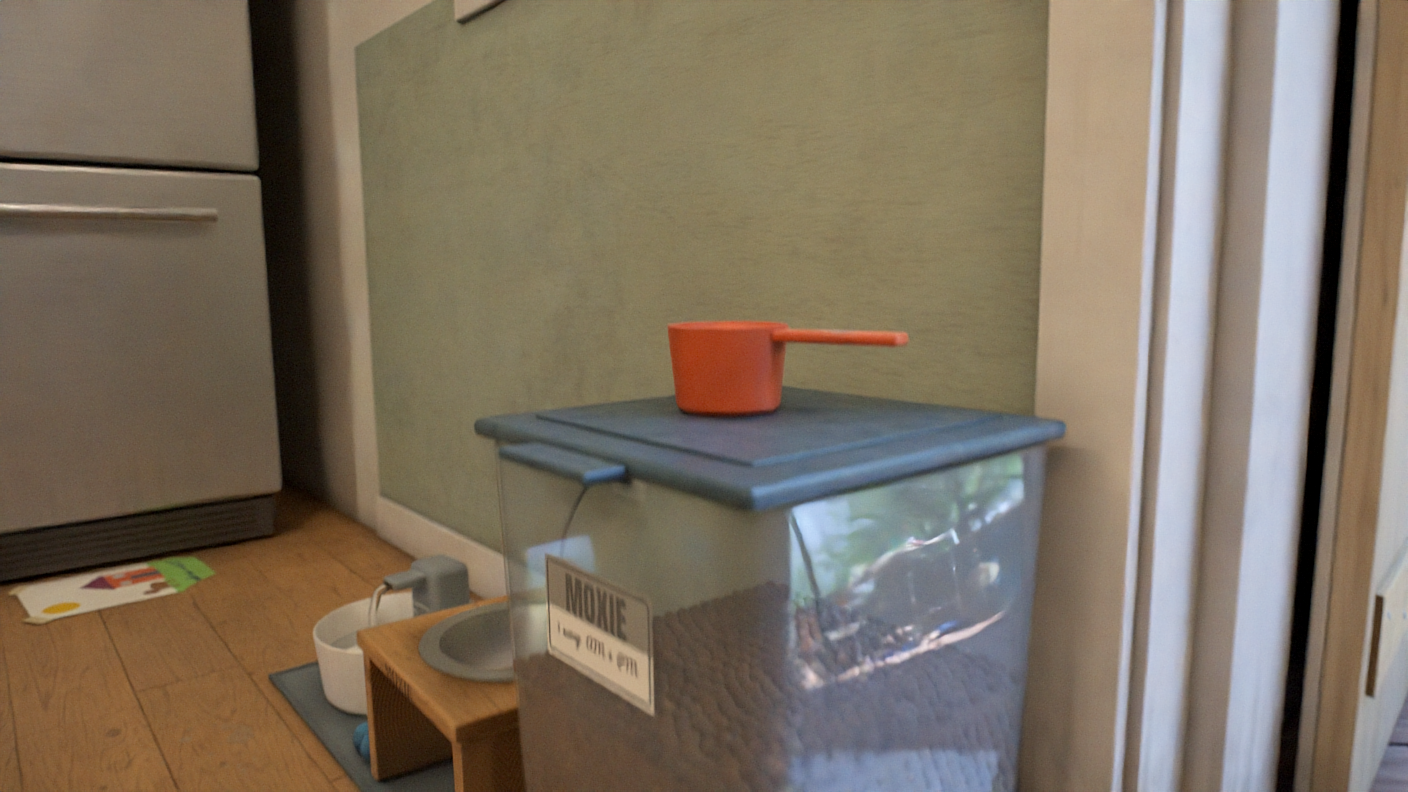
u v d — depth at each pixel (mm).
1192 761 702
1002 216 695
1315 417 1007
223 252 1675
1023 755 704
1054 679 677
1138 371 609
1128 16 589
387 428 1751
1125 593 630
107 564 1651
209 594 1489
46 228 1498
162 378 1631
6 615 1397
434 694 762
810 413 641
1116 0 594
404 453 1695
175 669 1201
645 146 1034
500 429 623
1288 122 638
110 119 1540
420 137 1507
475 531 1485
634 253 1070
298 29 1948
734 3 900
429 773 937
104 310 1563
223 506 1739
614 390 1131
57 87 1487
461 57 1366
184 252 1634
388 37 1572
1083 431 641
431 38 1440
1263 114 623
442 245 1479
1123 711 647
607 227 1109
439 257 1492
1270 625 720
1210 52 611
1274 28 612
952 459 533
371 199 1704
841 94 806
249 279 1709
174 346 1638
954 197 727
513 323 1317
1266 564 698
